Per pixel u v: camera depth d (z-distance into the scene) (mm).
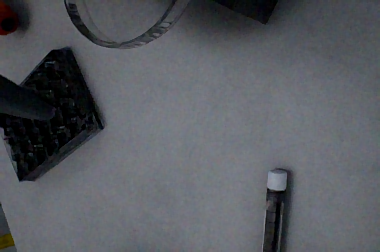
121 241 312
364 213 208
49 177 353
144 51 276
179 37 259
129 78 286
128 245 308
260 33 228
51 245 366
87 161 322
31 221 380
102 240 324
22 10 348
